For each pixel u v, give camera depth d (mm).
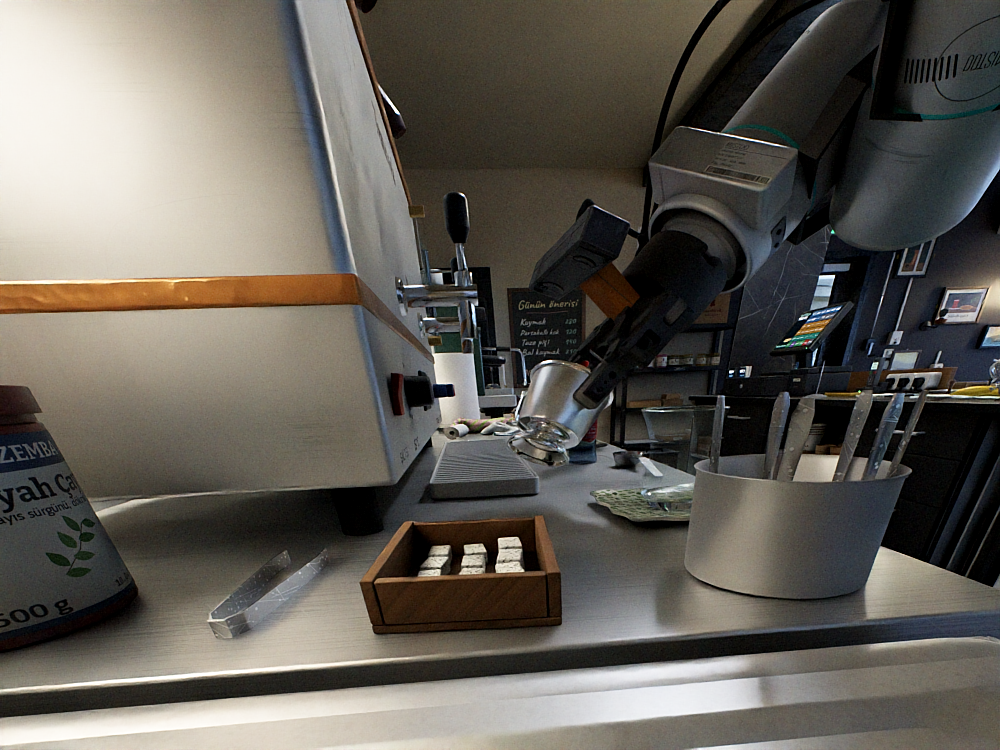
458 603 217
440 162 3255
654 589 261
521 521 301
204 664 205
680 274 370
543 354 4026
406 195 718
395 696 172
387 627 222
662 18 2049
